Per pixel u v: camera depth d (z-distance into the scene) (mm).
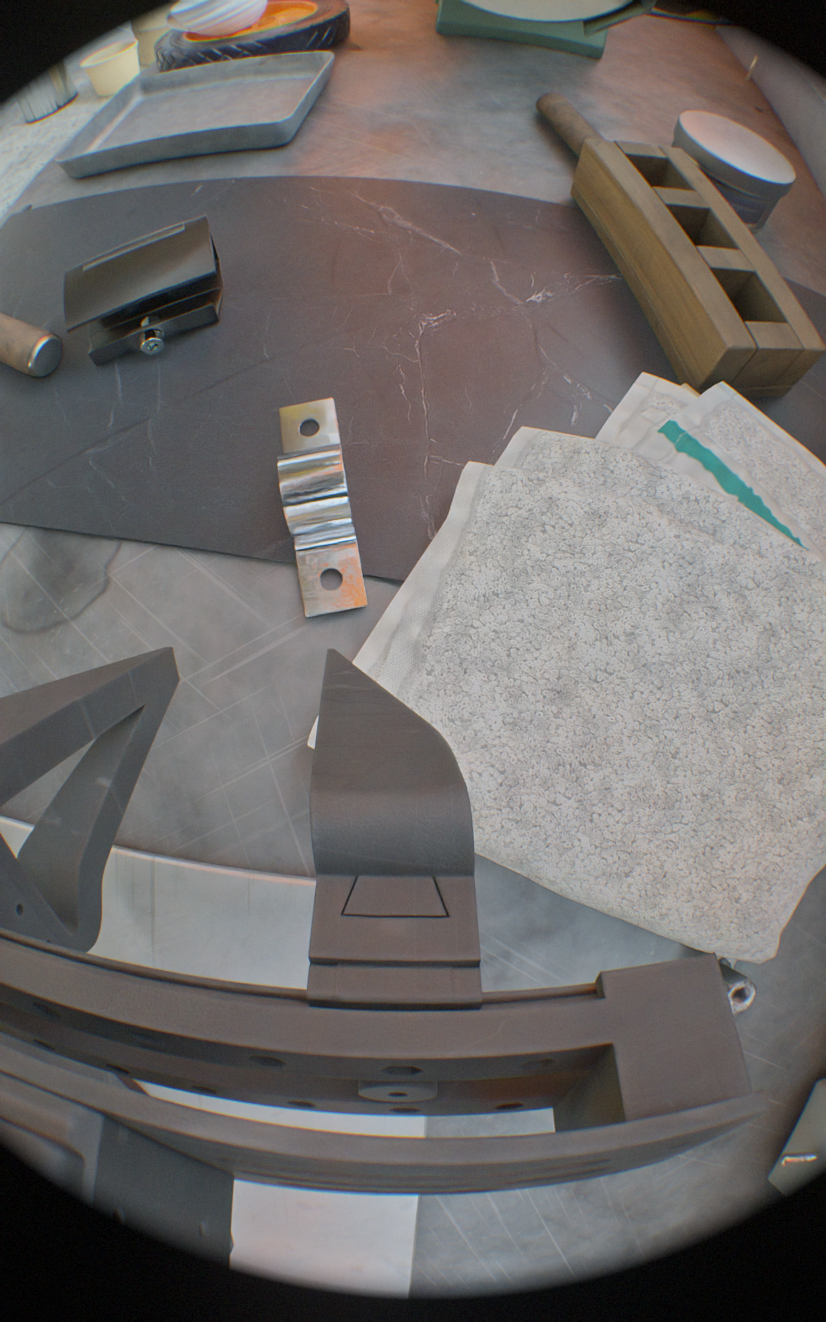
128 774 121
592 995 60
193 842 227
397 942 63
